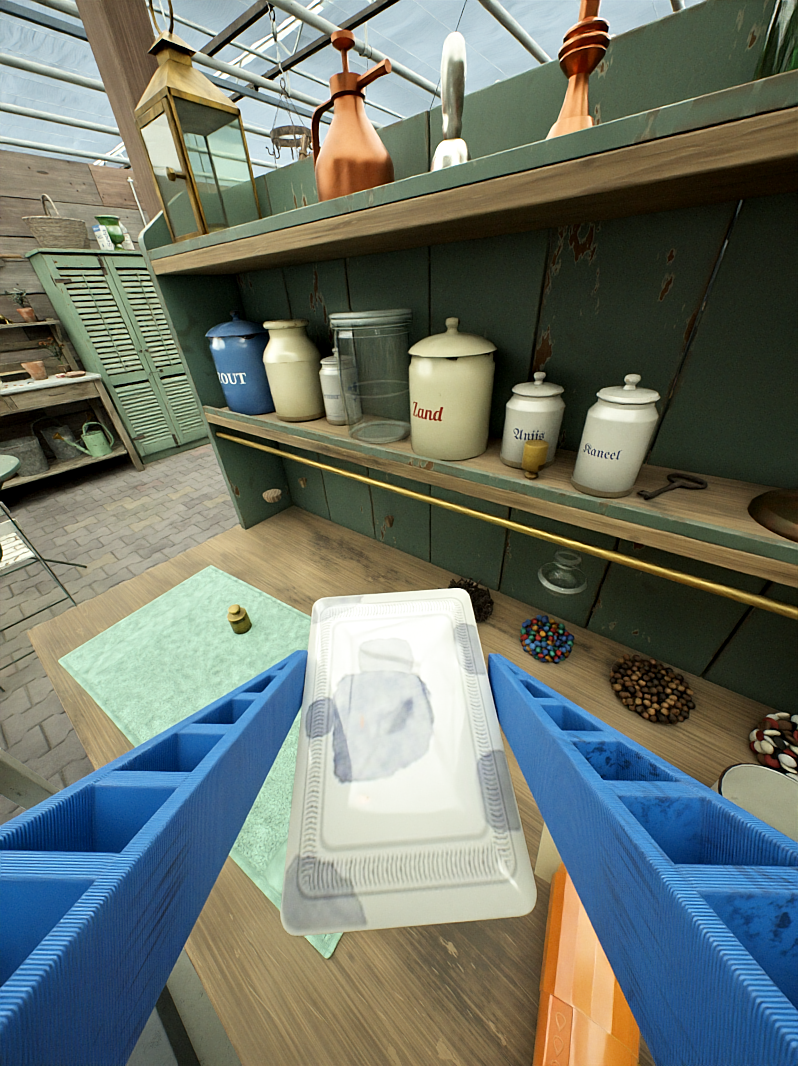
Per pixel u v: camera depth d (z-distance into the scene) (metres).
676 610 0.444
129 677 0.512
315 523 0.841
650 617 0.469
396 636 0.120
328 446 0.496
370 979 0.277
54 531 2.640
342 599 0.138
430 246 0.423
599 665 0.491
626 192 0.220
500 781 0.097
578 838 0.062
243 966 0.286
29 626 1.843
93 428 3.553
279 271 0.578
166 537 2.492
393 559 0.711
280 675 0.102
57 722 1.400
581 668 0.488
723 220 0.278
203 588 0.664
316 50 2.518
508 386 0.440
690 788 0.058
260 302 0.639
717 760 0.388
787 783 0.307
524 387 0.361
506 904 0.083
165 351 3.497
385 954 0.287
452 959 0.283
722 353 0.313
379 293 0.488
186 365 0.635
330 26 2.160
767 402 0.310
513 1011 0.261
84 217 3.064
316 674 0.117
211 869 0.061
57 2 1.859
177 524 2.627
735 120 0.177
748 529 0.280
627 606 0.482
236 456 0.758
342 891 0.083
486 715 0.108
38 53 2.651
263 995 0.273
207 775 0.060
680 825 0.057
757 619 0.394
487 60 3.072
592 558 0.480
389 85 3.348
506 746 0.411
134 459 3.449
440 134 0.363
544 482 0.365
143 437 3.565
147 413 3.539
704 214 0.283
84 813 0.056
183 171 0.449
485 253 0.388
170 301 0.585
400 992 0.271
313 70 3.064
